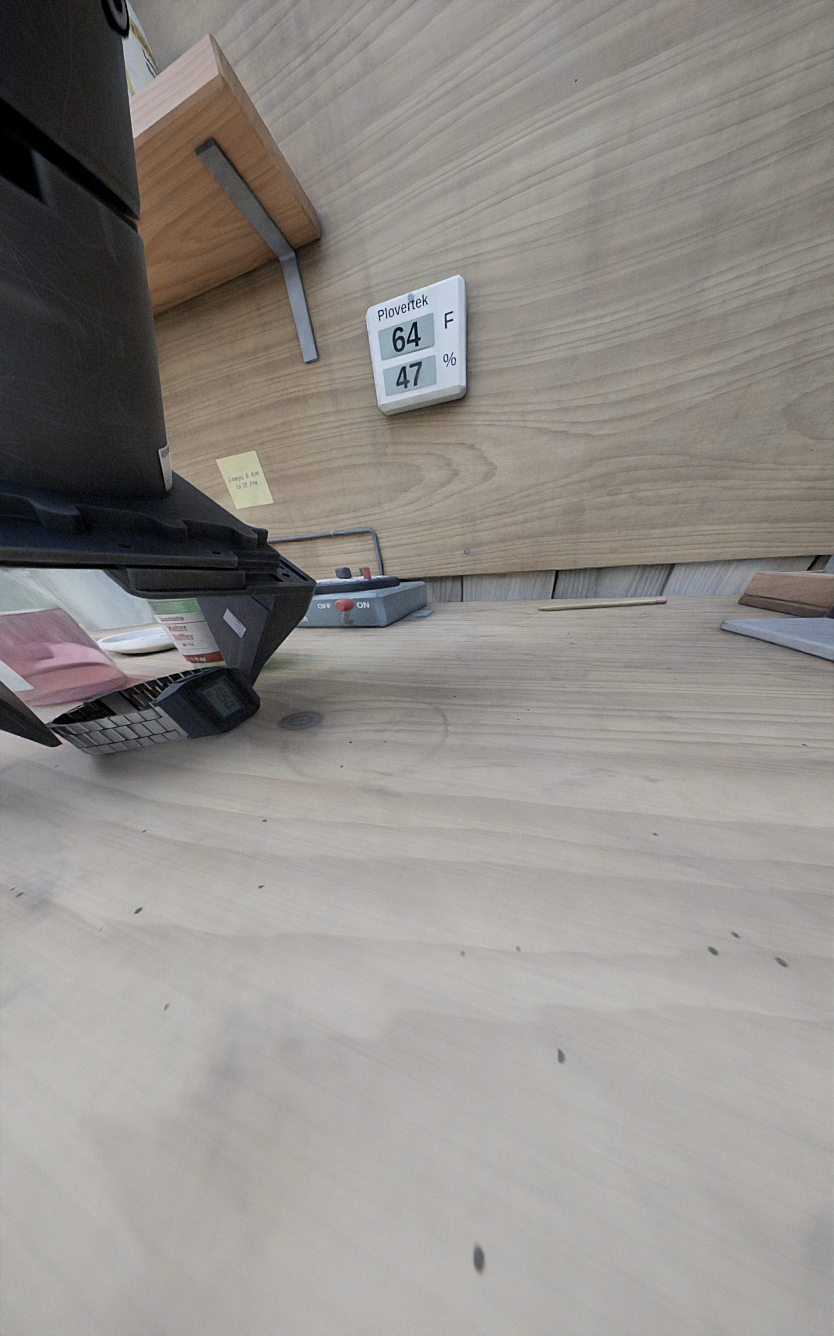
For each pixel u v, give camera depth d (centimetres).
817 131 18.7
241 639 13.0
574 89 19.8
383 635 26.6
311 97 22.5
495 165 22.3
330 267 27.6
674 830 6.5
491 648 20.5
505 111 20.9
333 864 6.3
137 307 5.5
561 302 25.4
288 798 8.2
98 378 5.5
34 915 5.7
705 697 12.0
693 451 28.8
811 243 21.0
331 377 32.6
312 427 36.0
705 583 36.6
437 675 16.3
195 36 22.3
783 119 18.7
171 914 5.5
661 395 27.1
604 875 5.7
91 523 6.7
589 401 28.6
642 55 18.7
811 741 9.0
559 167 21.7
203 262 28.0
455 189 23.4
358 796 8.1
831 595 20.7
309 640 26.7
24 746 11.9
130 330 5.5
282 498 42.5
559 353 27.2
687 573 36.5
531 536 37.1
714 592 37.0
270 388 34.7
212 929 5.2
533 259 24.4
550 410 29.7
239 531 8.8
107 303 5.0
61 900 5.9
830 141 18.8
